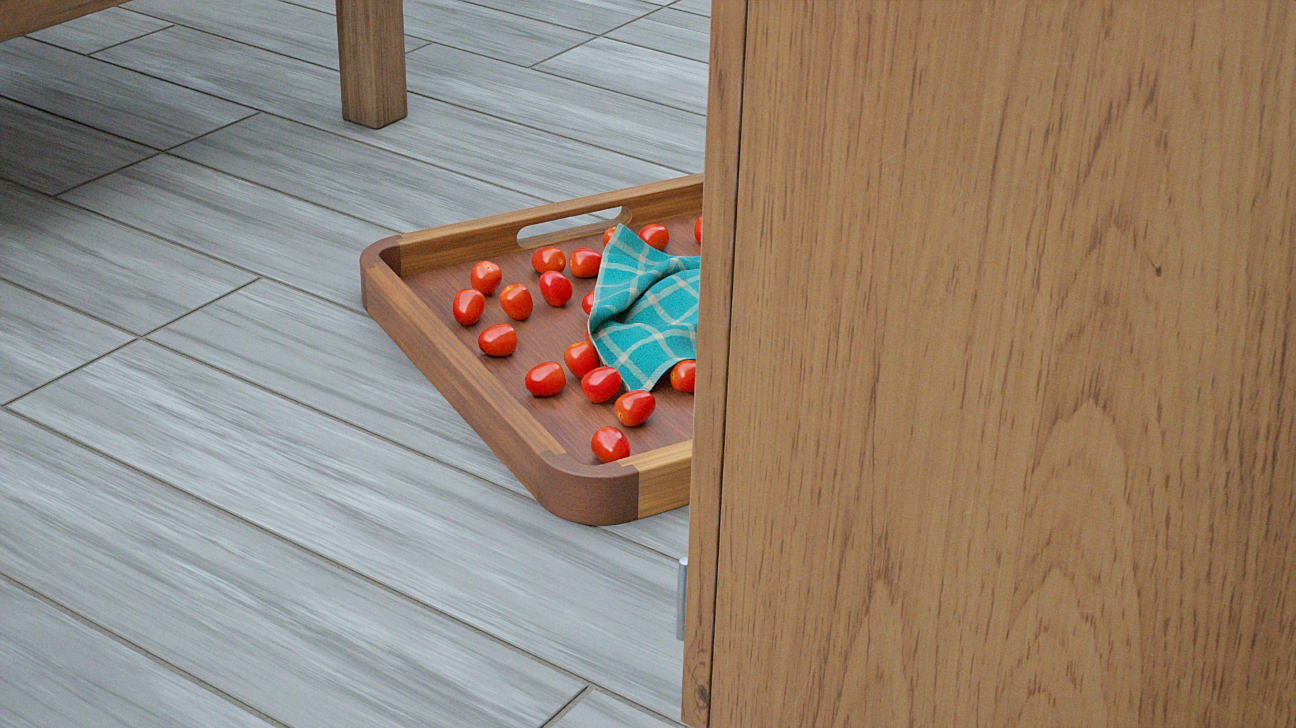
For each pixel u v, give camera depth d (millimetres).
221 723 1155
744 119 797
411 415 1490
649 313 1587
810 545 875
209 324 1618
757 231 817
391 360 1570
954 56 726
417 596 1276
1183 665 779
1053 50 700
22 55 2205
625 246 1707
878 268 788
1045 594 806
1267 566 737
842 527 859
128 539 1328
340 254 1749
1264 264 686
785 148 790
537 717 1167
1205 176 685
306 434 1460
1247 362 706
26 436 1448
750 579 907
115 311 1636
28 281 1683
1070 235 728
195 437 1452
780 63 774
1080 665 811
